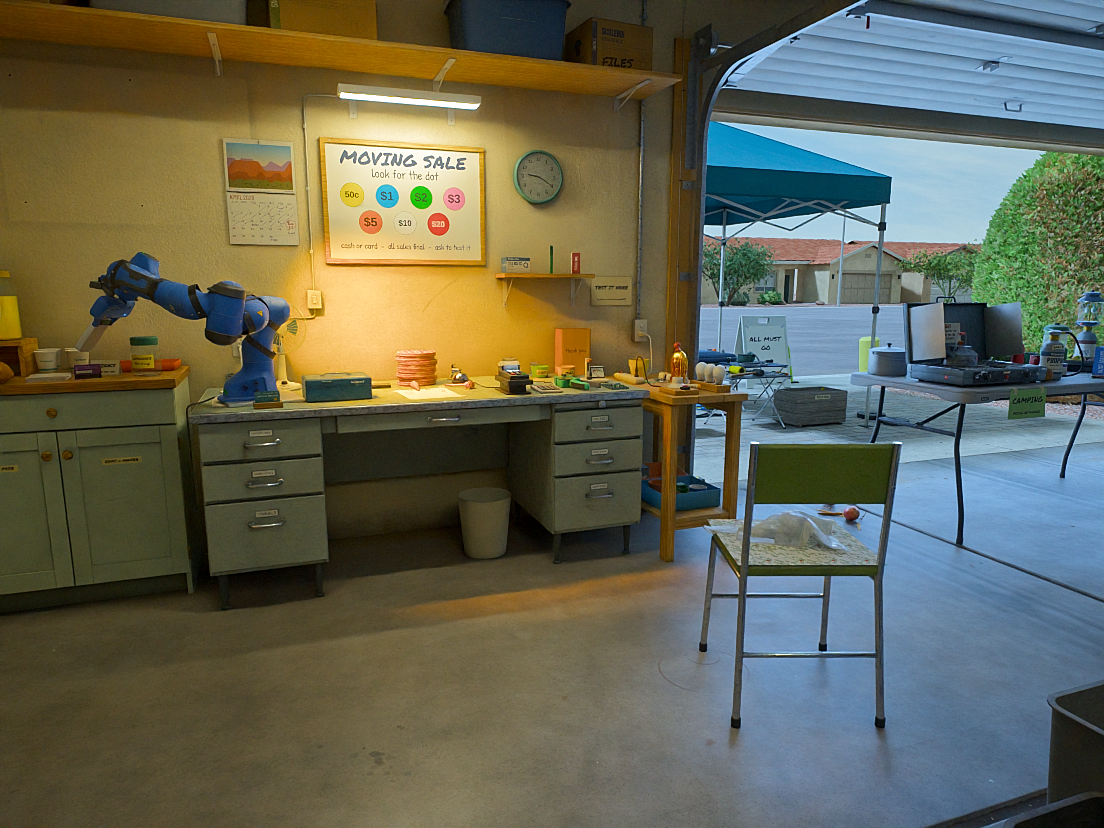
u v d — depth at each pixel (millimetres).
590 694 2166
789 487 1914
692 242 3887
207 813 1677
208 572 3090
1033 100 4062
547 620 2646
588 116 3577
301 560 2751
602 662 2351
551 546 3400
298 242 3214
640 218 3743
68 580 2702
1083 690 1277
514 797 1729
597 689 2193
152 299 2442
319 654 2401
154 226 3019
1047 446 5530
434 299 3469
